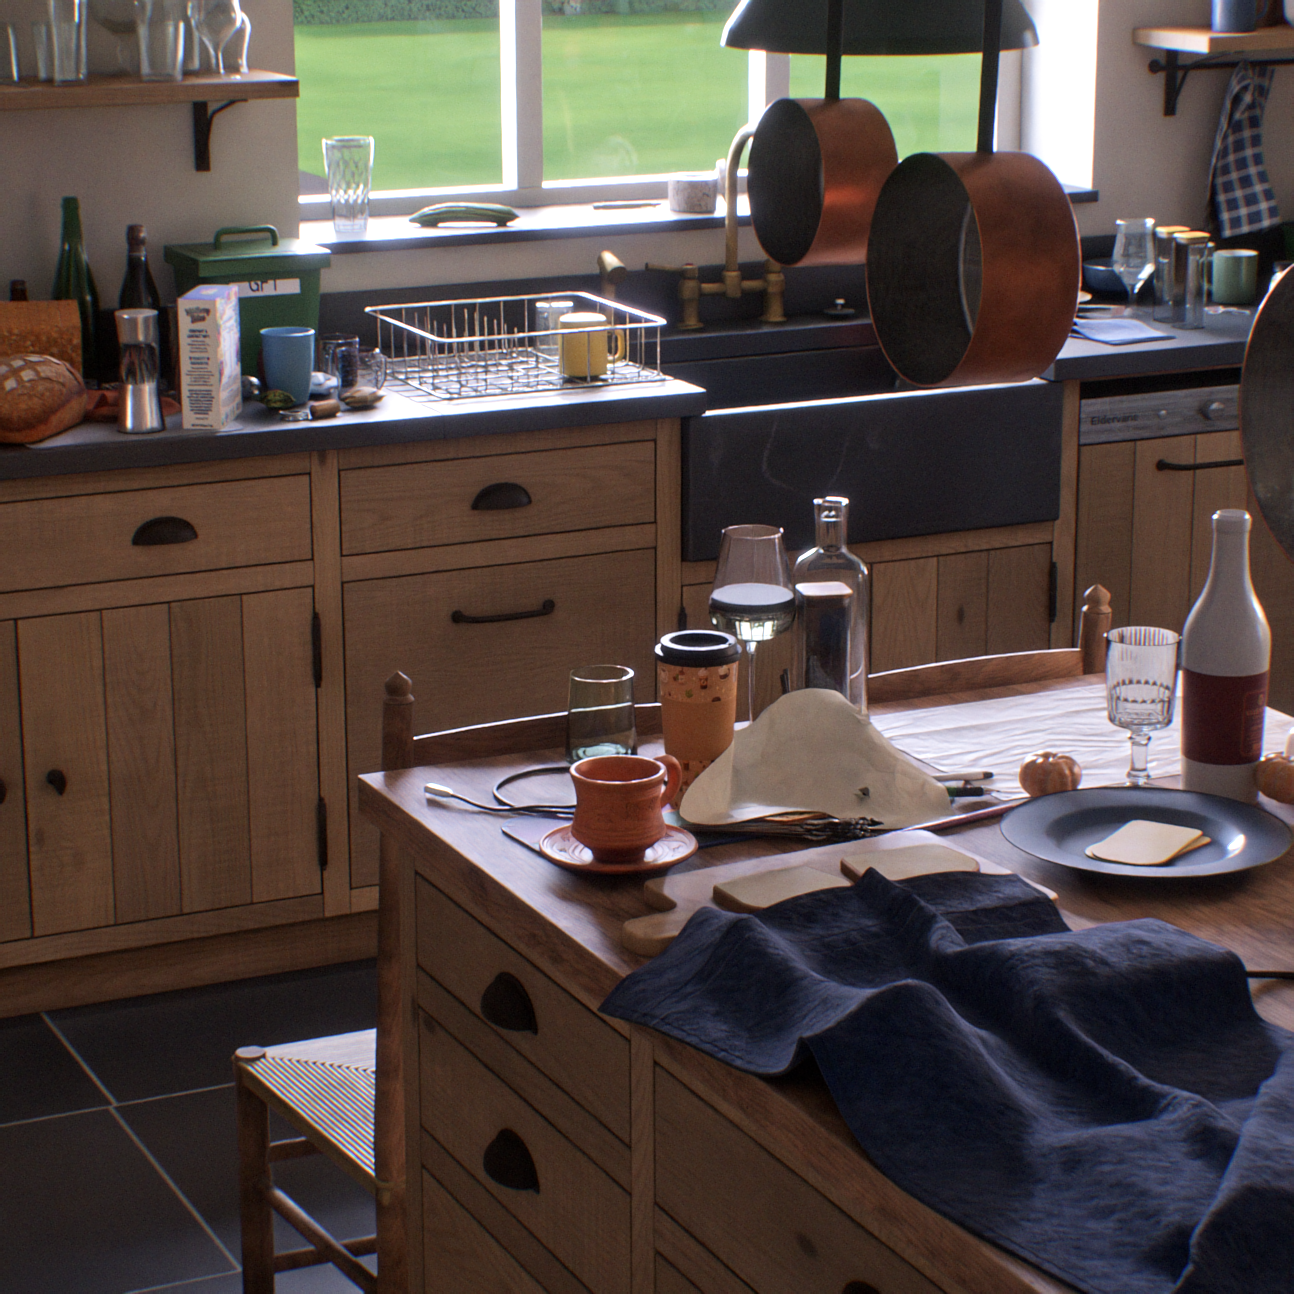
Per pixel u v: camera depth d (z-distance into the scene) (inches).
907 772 124.68
